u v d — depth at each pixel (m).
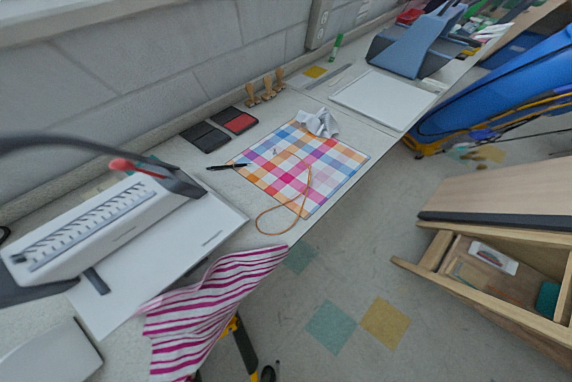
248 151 0.365
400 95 0.455
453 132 1.071
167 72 0.285
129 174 0.333
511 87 0.758
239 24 0.305
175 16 0.234
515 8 0.604
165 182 0.213
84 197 0.309
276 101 0.442
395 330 0.859
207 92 0.375
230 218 0.252
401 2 0.633
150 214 0.224
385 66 0.506
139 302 0.203
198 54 0.296
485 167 1.262
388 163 1.329
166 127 0.346
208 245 0.234
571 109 1.058
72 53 0.197
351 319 0.875
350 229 1.087
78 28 0.180
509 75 0.755
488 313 0.714
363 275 0.969
